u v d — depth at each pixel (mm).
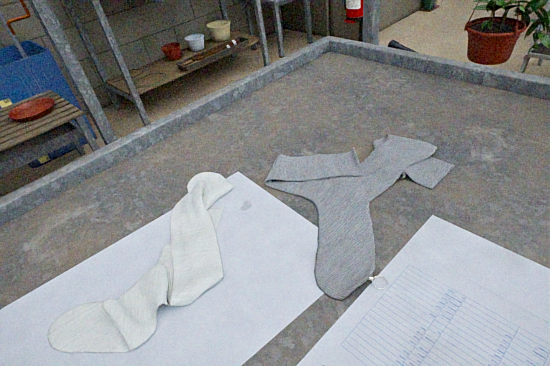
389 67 949
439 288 452
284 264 507
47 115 1718
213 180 667
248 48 3250
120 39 2554
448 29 3050
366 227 537
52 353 446
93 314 479
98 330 460
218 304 471
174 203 634
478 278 456
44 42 2254
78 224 621
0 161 1696
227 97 881
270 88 935
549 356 379
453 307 431
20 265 564
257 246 538
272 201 608
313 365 399
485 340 398
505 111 733
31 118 1683
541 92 747
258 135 770
